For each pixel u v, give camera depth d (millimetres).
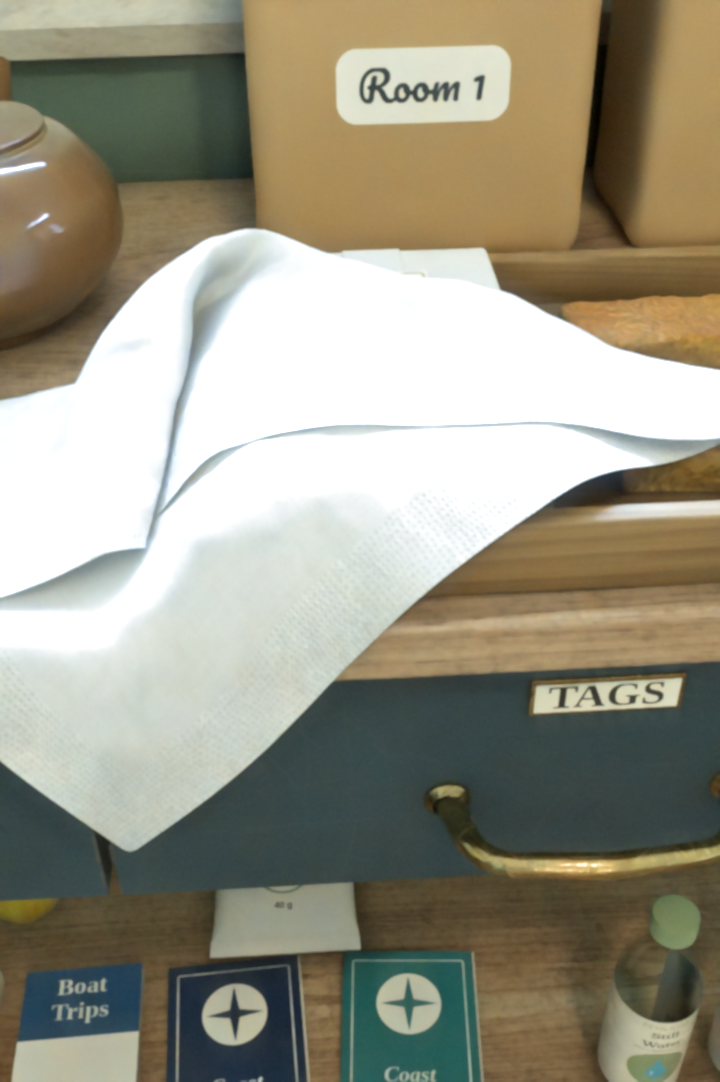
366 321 482
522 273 600
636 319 548
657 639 428
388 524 407
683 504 420
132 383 462
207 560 407
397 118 620
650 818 523
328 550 408
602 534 415
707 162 645
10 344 591
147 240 704
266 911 1000
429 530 406
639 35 649
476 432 427
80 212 558
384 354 468
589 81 615
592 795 511
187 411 467
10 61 732
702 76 615
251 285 516
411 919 1039
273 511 409
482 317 485
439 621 419
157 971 1001
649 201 657
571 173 643
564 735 486
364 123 621
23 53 721
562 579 427
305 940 997
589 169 793
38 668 410
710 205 661
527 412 435
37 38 712
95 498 433
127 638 410
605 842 532
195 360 496
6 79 668
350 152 631
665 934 785
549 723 481
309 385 451
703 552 423
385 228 657
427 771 495
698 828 529
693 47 605
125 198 761
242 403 445
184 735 421
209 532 408
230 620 410
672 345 535
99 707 412
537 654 429
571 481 412
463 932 1028
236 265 528
